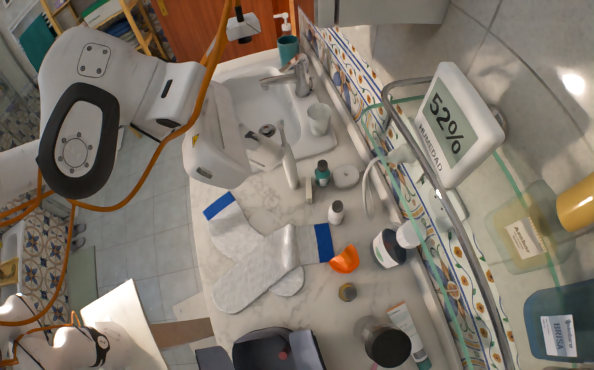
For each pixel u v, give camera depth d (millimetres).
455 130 138
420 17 196
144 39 1140
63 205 1192
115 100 158
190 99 190
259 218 531
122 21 932
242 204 547
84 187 144
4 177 92
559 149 129
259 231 517
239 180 269
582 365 83
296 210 542
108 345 344
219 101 312
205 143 224
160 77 194
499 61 162
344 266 455
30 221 834
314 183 573
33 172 137
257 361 383
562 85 108
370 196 554
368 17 186
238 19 193
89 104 132
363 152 573
